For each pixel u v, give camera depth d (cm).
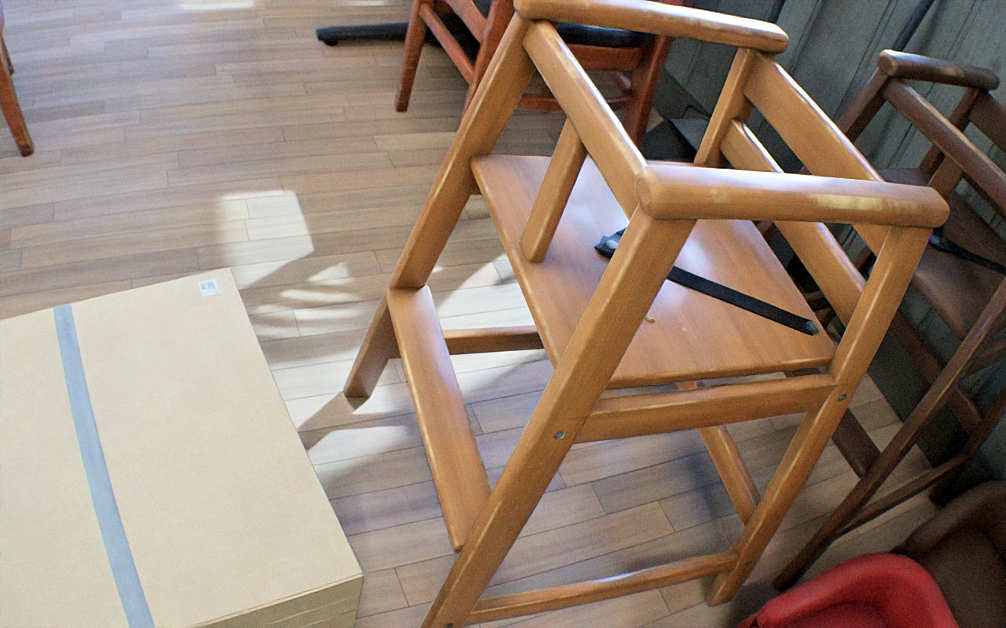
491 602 93.2
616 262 61.1
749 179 59.2
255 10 214.8
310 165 168.3
